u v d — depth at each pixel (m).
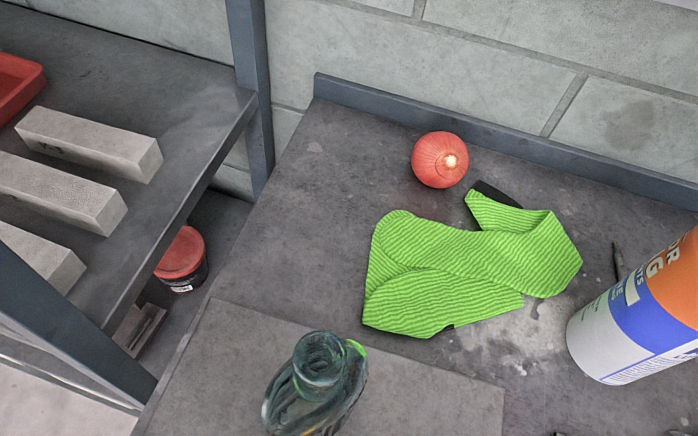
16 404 1.152
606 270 0.535
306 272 0.502
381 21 0.538
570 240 0.539
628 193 0.605
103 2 0.653
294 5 0.558
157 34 0.670
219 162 0.590
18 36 0.665
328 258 0.514
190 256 0.780
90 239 0.491
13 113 0.571
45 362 0.751
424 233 0.531
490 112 0.591
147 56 0.663
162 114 0.601
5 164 0.489
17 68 0.607
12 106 0.566
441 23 0.515
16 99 0.569
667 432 0.437
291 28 0.586
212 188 0.981
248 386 0.364
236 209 0.950
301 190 0.563
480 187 0.582
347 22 0.553
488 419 0.365
